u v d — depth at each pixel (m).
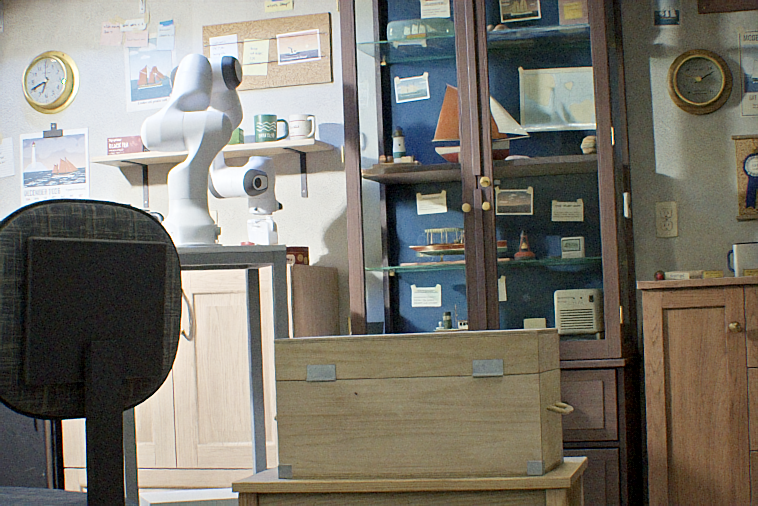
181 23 5.117
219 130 4.081
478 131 4.370
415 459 2.941
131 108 5.159
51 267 1.876
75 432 4.676
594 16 4.287
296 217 4.974
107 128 5.187
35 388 1.878
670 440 4.172
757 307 4.105
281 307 3.990
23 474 4.642
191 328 4.570
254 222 4.736
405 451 2.947
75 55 5.234
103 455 1.942
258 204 4.667
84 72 5.221
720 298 4.136
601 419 4.250
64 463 4.685
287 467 3.012
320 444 2.995
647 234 4.640
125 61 5.173
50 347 1.878
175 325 2.118
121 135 5.170
